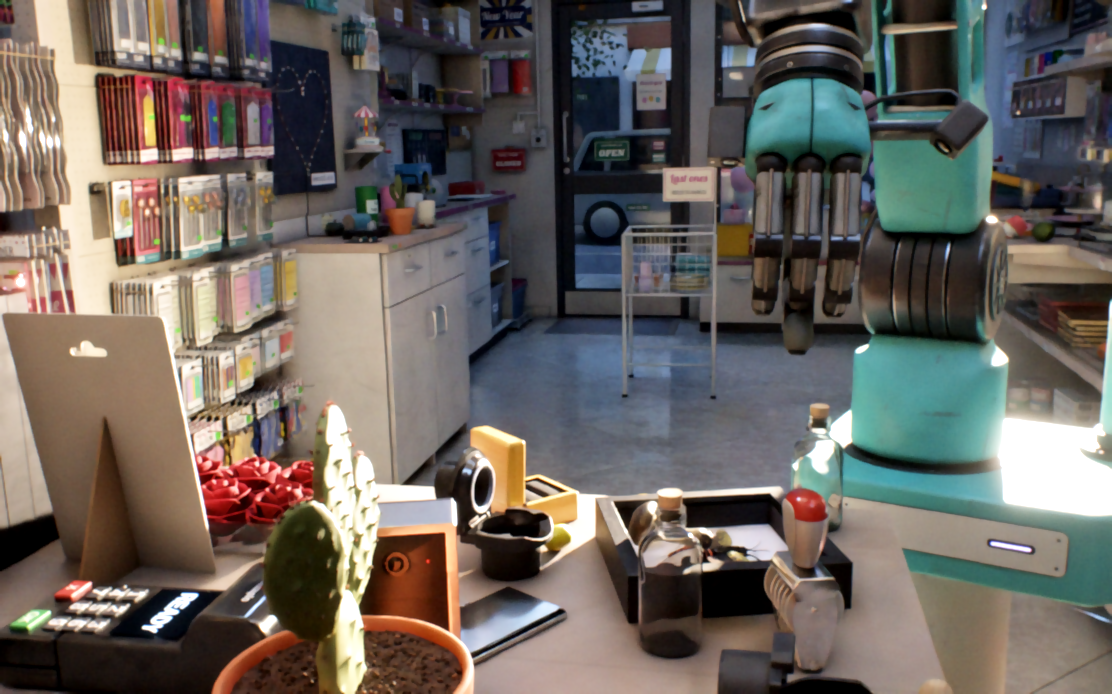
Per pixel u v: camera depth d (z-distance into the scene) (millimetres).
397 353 3427
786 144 526
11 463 783
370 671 443
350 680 421
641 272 4736
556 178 6921
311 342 3411
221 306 2869
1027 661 2356
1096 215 3330
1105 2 3722
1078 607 2615
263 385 3275
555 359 5744
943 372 935
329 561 389
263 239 3099
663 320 6864
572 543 803
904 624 658
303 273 3367
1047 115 4270
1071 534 829
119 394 725
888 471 940
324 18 3748
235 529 814
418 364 3641
